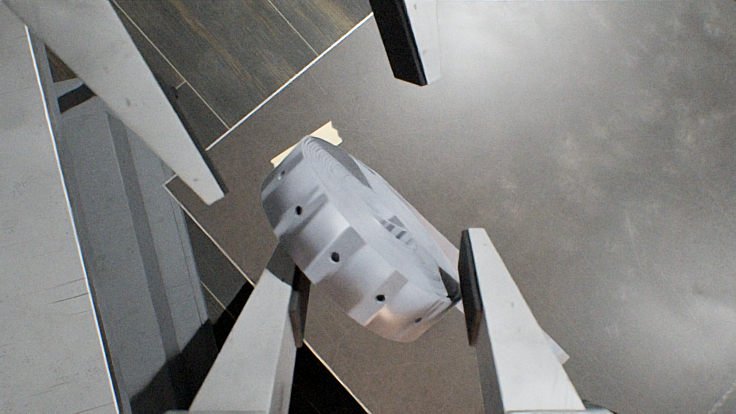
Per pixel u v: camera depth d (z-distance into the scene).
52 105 0.602
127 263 0.971
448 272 0.180
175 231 1.083
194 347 1.066
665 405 0.439
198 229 1.302
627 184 0.453
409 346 0.419
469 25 0.450
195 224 1.302
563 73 0.456
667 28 0.472
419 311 0.149
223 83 1.343
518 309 0.139
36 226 0.568
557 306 0.436
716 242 0.458
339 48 0.435
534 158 0.446
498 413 0.123
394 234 0.175
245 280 1.303
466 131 0.441
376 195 0.183
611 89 0.460
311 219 0.141
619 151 0.455
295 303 0.143
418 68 0.151
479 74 0.447
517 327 0.134
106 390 0.561
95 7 0.109
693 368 0.445
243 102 1.344
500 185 0.440
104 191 0.978
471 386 0.422
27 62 0.583
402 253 0.154
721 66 0.474
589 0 0.465
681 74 0.469
